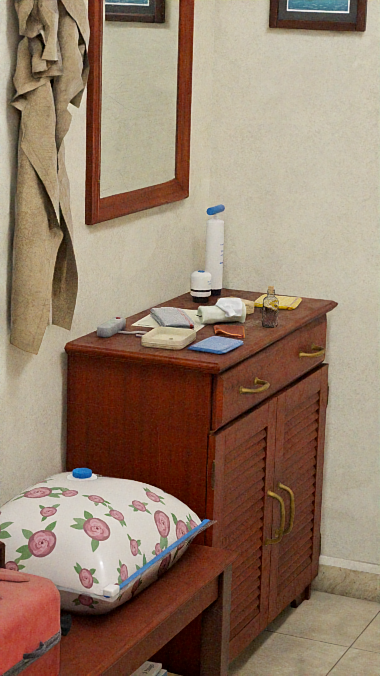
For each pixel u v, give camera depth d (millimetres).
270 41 4219
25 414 3539
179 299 4168
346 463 4371
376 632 4195
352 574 4411
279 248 4326
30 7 3222
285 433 4012
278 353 3863
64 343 3675
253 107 4275
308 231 4282
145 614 3109
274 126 4262
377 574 4381
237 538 3772
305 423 4137
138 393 3594
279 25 4175
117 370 3604
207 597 3389
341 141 4194
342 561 4427
